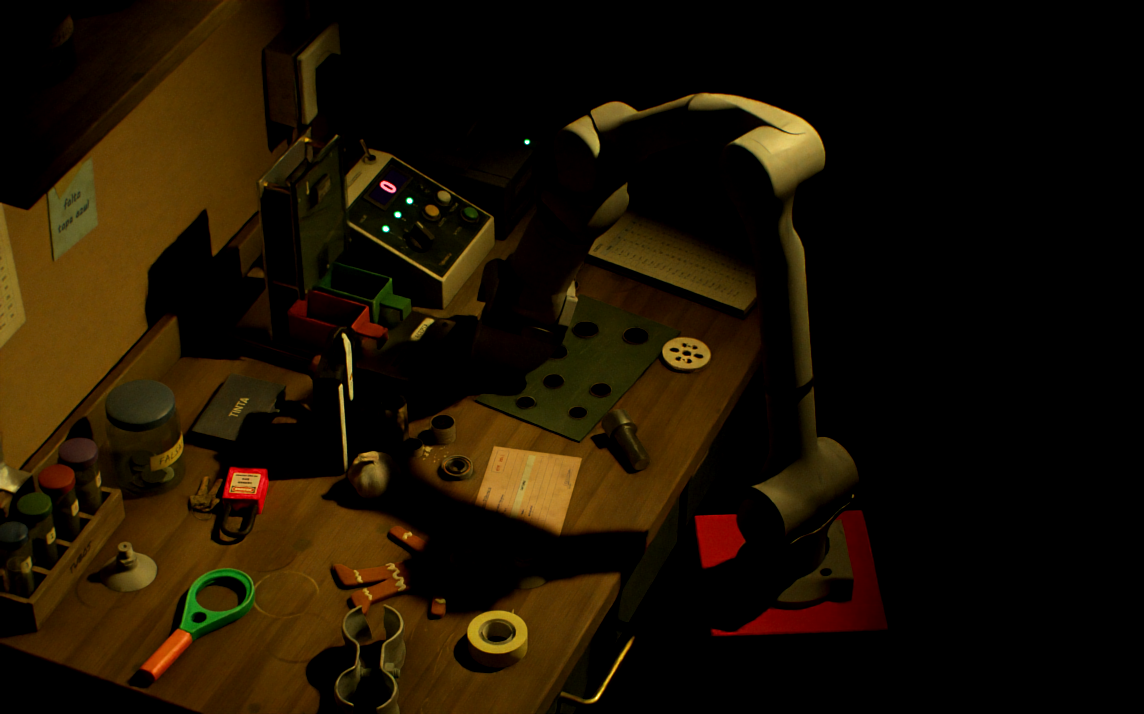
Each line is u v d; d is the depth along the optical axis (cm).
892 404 345.4
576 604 230.0
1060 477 360.7
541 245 238.4
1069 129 405.7
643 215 274.1
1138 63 392.8
